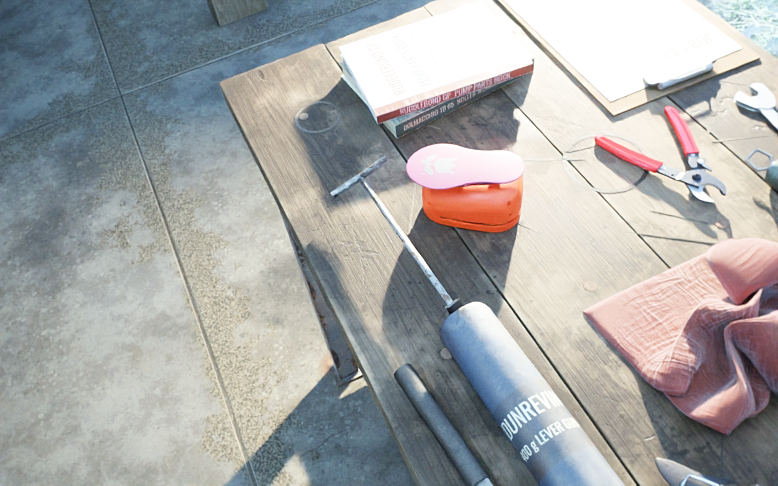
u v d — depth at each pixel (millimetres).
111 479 1576
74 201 2146
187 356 1752
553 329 708
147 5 2787
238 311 1817
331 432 1580
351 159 895
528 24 1014
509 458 633
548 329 708
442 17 994
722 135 841
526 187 829
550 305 725
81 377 1752
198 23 2664
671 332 687
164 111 2363
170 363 1746
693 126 857
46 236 2069
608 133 866
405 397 682
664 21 979
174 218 2051
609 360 680
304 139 930
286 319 1783
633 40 962
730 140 835
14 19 2857
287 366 1698
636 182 812
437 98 897
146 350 1778
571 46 970
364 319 743
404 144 900
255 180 2108
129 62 2562
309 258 804
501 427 621
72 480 1585
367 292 764
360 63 953
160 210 2083
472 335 650
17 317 1895
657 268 737
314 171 890
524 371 622
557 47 972
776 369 611
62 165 2256
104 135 2323
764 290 661
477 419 659
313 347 1722
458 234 802
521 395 607
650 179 813
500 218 771
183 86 2435
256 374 1696
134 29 2692
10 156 2317
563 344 696
